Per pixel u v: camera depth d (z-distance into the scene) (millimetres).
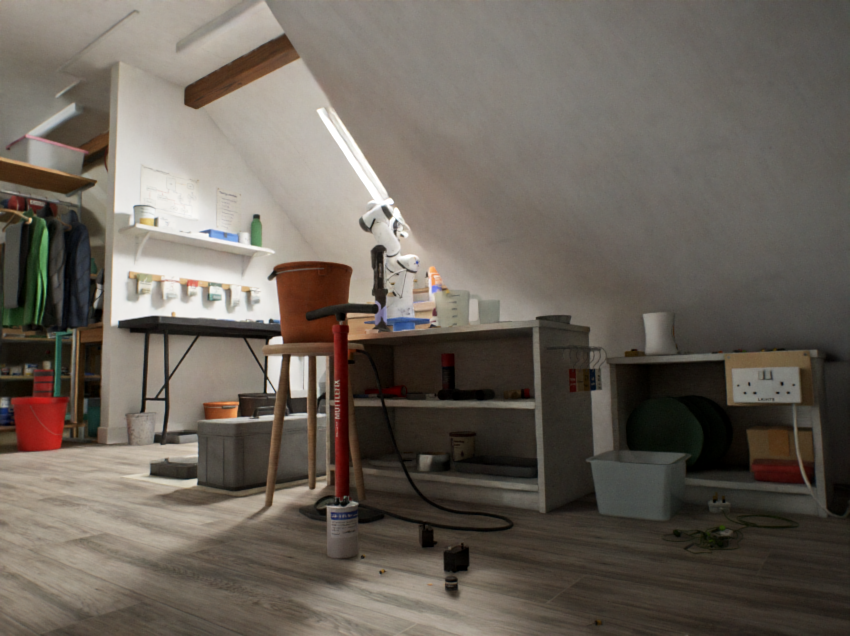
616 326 2099
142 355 3773
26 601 975
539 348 1580
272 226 4688
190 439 3507
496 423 2032
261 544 1301
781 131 1406
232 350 4311
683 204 1647
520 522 1449
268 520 1525
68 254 3715
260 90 3952
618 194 1701
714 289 1821
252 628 857
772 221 1584
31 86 4072
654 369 1972
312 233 4862
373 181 4283
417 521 1454
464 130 1735
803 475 1407
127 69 3826
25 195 3650
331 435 2029
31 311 3479
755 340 1909
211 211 4254
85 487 2059
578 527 1388
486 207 1919
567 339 1729
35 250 3514
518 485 1590
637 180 1645
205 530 1433
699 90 1407
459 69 1598
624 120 1532
